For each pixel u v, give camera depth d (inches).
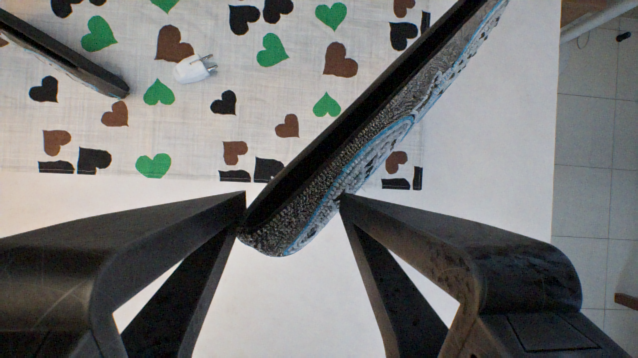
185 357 2.57
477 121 18.64
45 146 16.24
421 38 4.65
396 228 2.64
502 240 1.97
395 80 7.45
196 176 16.97
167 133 16.80
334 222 17.75
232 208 3.71
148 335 2.50
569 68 57.93
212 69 16.38
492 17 5.74
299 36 17.56
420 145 18.19
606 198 58.49
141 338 2.47
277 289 17.41
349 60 17.85
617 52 58.93
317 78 17.63
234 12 17.20
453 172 18.47
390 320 2.82
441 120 18.42
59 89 16.31
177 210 2.62
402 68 6.71
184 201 3.08
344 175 4.12
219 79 17.13
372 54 17.99
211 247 3.39
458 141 18.52
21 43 12.45
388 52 18.07
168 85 16.85
